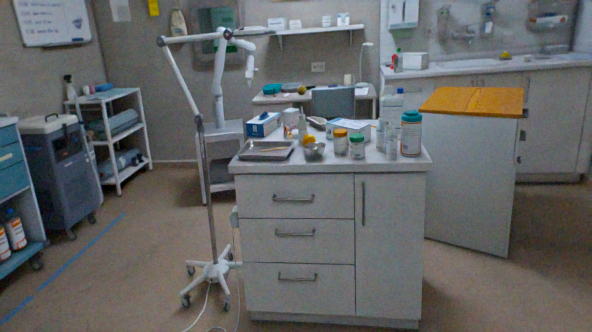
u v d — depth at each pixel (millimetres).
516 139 2292
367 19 3695
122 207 3576
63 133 2976
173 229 3122
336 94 3264
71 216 3048
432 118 2518
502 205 2421
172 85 4158
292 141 1949
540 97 3185
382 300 1892
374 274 1860
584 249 2543
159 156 4410
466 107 2490
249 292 1993
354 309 1929
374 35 3724
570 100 3163
